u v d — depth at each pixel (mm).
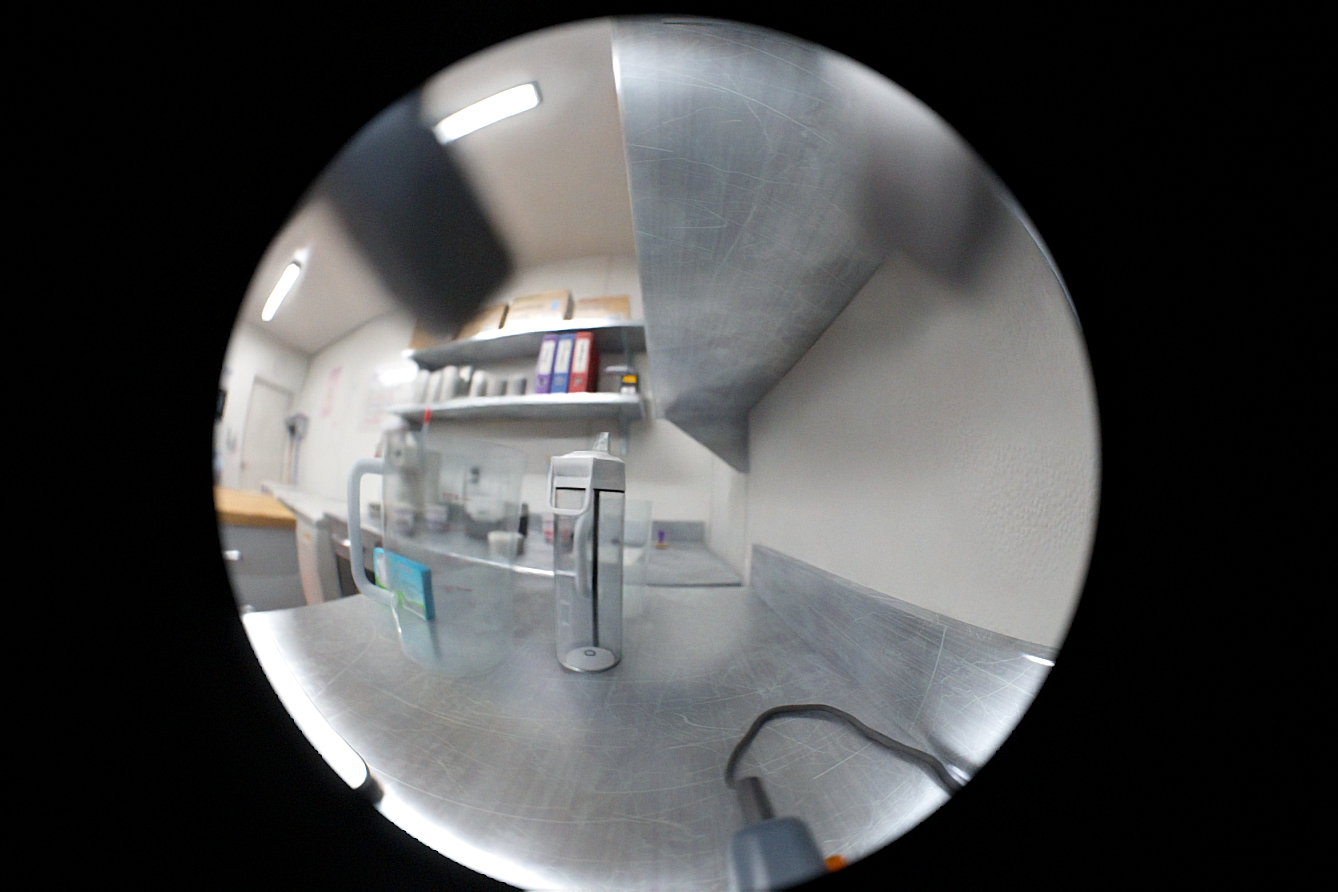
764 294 294
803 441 441
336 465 1453
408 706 112
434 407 1172
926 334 160
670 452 1400
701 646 329
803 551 416
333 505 1072
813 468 404
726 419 789
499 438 1430
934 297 137
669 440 1407
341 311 1309
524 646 287
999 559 83
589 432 1418
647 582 651
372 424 1466
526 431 1430
